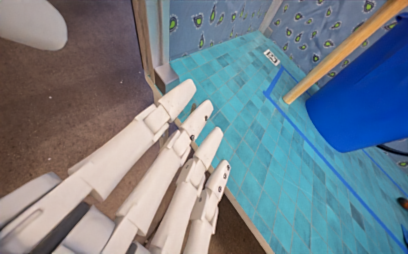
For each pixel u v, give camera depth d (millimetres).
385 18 226
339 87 358
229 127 261
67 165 666
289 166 279
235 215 888
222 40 426
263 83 415
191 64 309
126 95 982
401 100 261
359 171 395
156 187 50
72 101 815
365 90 304
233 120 276
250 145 261
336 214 267
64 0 1178
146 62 218
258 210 202
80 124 774
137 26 180
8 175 573
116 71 1046
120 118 884
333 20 507
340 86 356
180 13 228
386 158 546
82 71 932
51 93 789
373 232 287
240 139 258
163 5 158
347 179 347
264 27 657
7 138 626
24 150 629
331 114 370
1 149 601
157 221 705
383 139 314
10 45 823
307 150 335
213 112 263
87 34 1103
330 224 248
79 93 854
